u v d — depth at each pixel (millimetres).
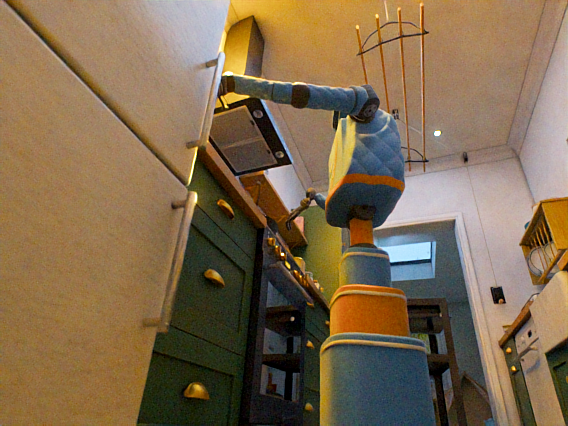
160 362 814
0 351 429
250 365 1198
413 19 2612
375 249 1290
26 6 514
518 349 2463
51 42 552
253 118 2020
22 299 460
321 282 3221
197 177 1045
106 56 652
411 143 3727
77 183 560
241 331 1194
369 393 983
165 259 743
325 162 4092
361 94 1355
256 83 1284
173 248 773
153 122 760
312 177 4355
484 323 3043
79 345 530
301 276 1781
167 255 751
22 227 471
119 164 651
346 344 1055
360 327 1110
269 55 2950
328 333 2389
